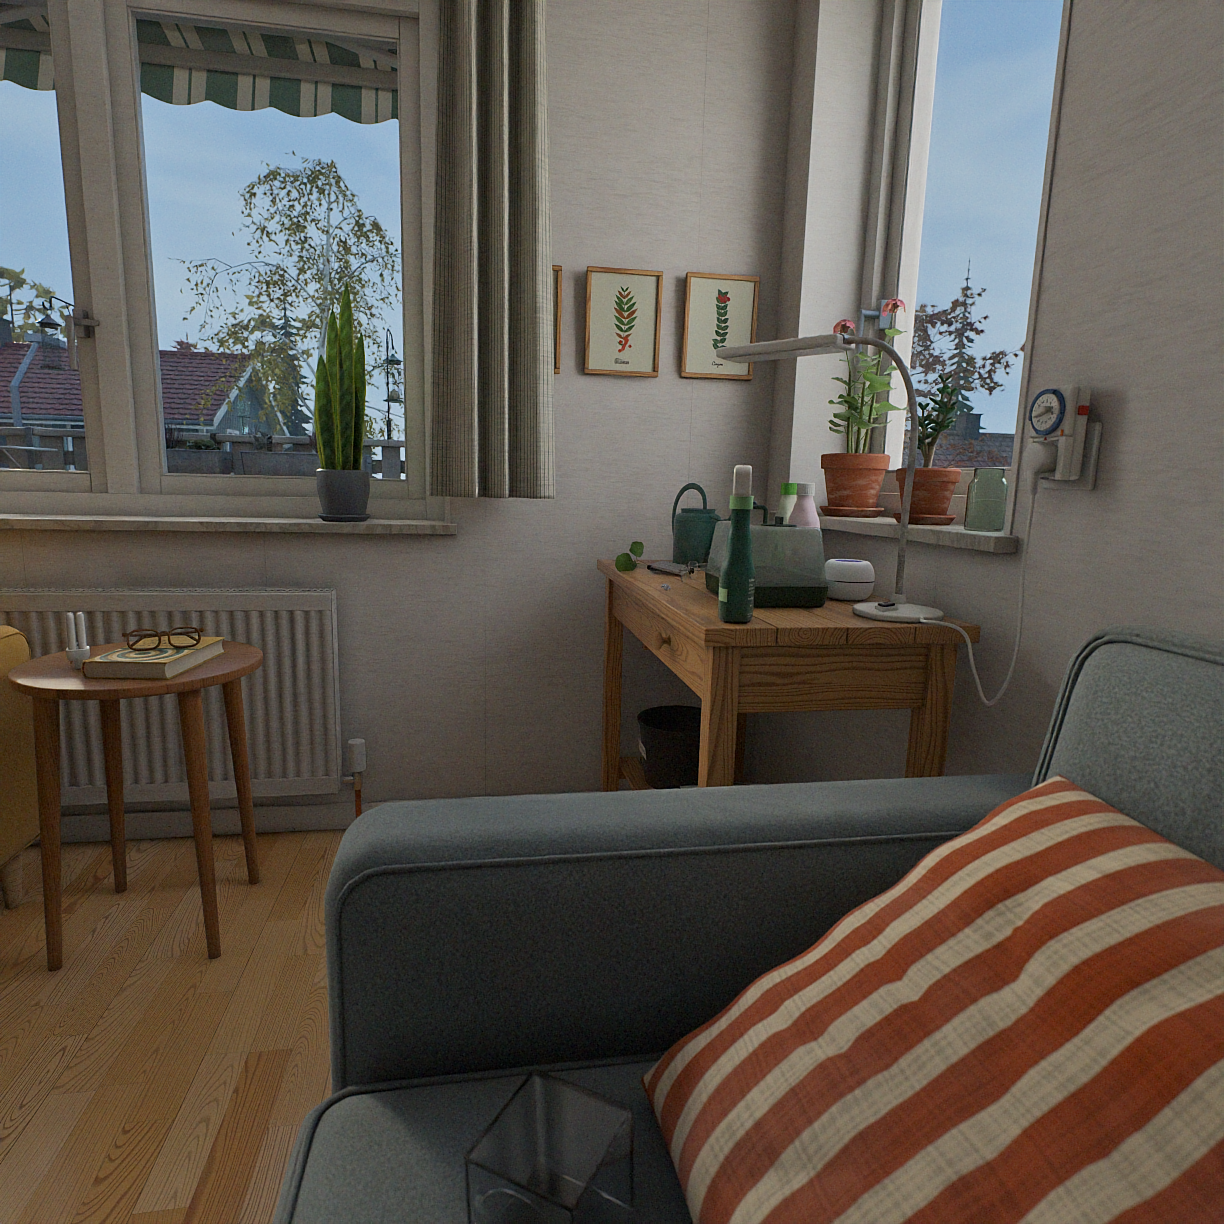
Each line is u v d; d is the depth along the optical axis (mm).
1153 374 890
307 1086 1156
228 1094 1137
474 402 1749
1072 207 1008
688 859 690
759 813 740
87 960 1439
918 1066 422
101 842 1896
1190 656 583
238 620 1793
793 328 1881
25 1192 975
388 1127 579
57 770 1368
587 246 1869
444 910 646
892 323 1772
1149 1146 333
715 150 1881
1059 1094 369
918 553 1359
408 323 1996
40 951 1463
